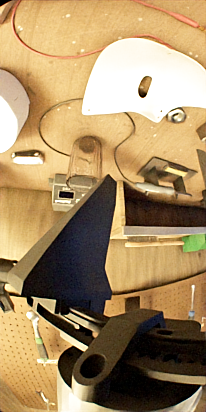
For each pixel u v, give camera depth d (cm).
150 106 18.5
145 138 27.2
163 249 59.0
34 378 17.3
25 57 8.0
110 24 6.3
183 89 13.8
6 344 20.6
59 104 17.2
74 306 5.8
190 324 8.8
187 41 7.8
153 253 56.4
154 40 8.5
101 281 7.7
